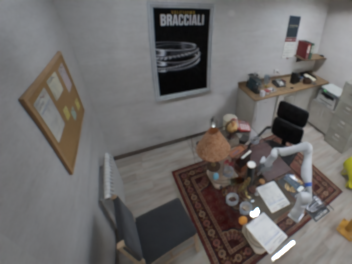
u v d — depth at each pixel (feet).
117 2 6.020
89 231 4.094
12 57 2.970
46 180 3.018
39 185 2.848
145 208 6.957
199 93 9.928
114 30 6.336
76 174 4.065
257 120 11.225
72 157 3.973
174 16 7.452
